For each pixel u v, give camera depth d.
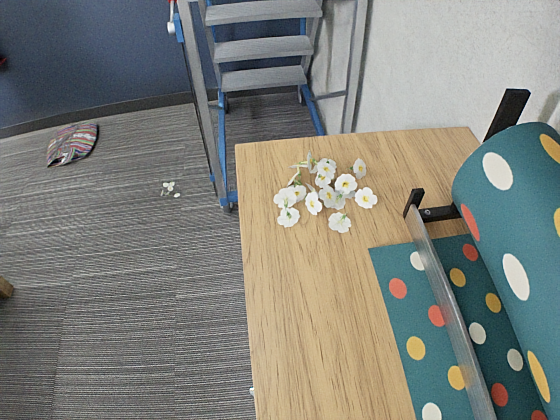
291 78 1.834
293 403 0.312
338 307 0.373
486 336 0.335
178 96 2.136
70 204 1.686
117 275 1.420
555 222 0.222
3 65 1.717
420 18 0.654
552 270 0.214
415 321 0.353
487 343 0.330
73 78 1.906
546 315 0.212
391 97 0.890
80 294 1.364
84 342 1.232
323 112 1.754
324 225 0.442
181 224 1.580
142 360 1.193
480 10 0.459
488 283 0.374
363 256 0.412
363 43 1.026
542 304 0.217
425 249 0.380
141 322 1.287
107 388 1.123
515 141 0.270
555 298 0.207
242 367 1.176
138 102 2.123
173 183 1.743
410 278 0.385
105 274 1.424
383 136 0.548
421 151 0.524
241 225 0.447
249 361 1.189
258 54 1.524
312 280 0.395
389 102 0.909
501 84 0.456
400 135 0.549
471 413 0.287
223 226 1.565
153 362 1.189
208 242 1.513
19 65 1.747
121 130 2.053
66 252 1.499
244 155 0.529
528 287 0.232
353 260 0.409
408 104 0.796
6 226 1.611
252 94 2.199
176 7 1.691
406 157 0.516
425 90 0.701
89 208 1.663
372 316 0.364
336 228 0.437
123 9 1.642
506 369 0.309
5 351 1.190
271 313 0.372
